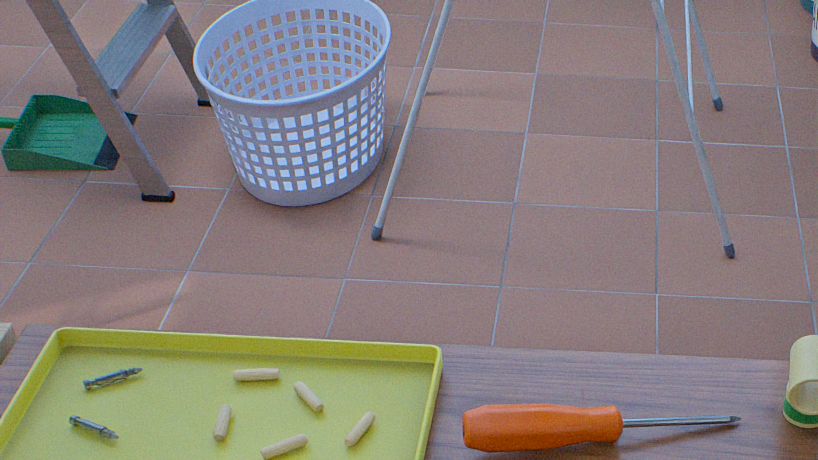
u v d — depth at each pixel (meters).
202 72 2.351
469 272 2.296
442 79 2.873
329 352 0.831
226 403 0.795
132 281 2.224
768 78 2.961
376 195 2.482
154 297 2.191
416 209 2.449
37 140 2.568
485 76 2.895
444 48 2.996
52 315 2.138
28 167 2.481
